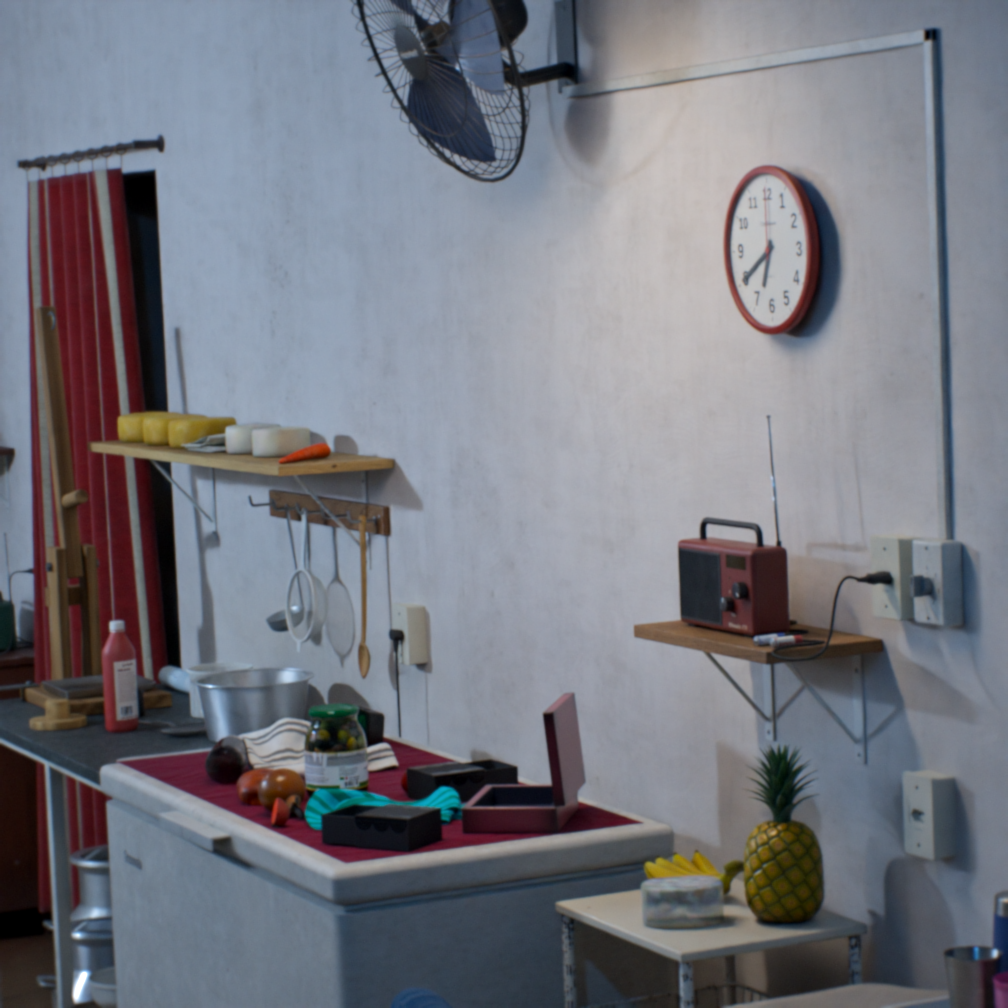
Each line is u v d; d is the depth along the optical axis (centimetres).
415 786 487.0
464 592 550.7
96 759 584.2
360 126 579.6
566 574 510.8
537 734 526.3
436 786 481.1
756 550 423.2
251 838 464.7
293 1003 453.9
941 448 400.5
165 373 797.6
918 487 408.1
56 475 670.1
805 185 429.4
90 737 612.7
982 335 391.4
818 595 434.6
